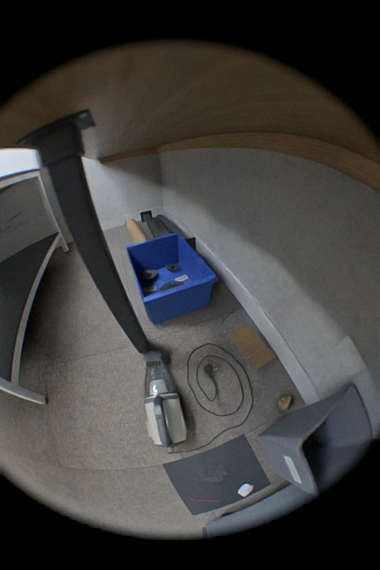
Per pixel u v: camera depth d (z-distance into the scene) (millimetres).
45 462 222
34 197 963
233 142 378
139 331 495
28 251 945
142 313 762
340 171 147
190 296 658
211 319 711
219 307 753
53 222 1022
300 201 297
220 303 768
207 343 629
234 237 658
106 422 421
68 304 833
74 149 139
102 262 294
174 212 1309
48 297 888
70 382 524
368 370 157
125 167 1142
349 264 219
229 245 717
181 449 353
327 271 289
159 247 878
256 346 593
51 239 1003
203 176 687
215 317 717
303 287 384
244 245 611
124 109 126
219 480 243
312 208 271
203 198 779
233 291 790
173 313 700
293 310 444
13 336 422
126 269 1004
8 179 393
